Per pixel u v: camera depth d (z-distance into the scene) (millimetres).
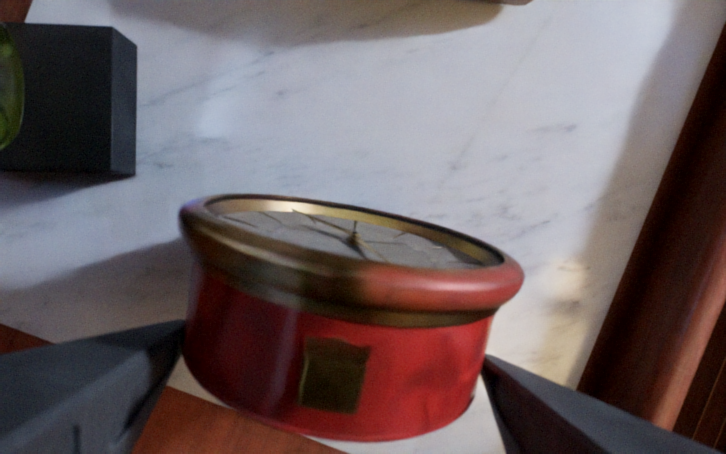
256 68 147
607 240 153
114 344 71
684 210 148
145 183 147
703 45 153
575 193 153
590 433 61
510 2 141
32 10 144
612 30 152
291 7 147
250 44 147
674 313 135
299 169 149
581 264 153
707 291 131
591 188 153
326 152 149
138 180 147
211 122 147
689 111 155
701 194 143
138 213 147
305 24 147
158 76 146
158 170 147
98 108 131
